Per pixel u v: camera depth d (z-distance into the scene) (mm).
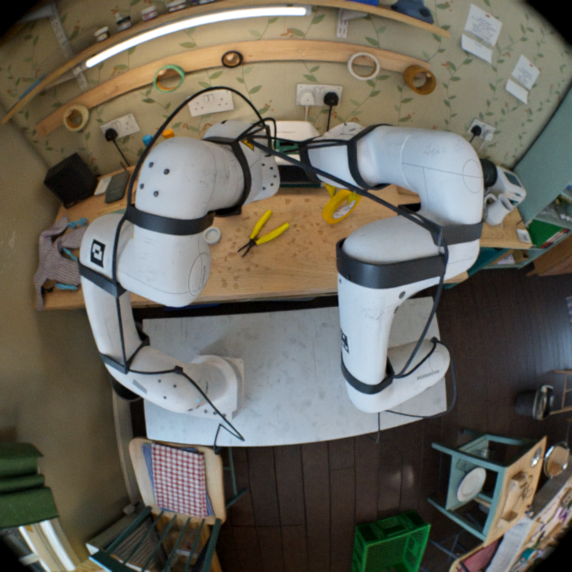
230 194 244
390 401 292
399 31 349
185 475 711
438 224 201
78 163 593
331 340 593
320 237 639
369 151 257
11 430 339
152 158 167
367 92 601
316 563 840
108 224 211
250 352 586
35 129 416
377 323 216
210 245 635
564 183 447
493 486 906
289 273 608
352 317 234
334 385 558
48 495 276
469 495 736
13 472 205
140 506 907
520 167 716
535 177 631
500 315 1358
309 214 663
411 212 220
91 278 219
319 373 568
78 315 914
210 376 394
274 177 375
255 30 389
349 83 574
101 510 601
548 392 946
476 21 187
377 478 1068
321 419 532
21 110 304
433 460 1073
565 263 1022
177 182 170
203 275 231
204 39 393
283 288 596
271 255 624
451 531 815
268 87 593
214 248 632
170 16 213
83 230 661
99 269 214
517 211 765
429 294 1419
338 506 1015
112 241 203
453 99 545
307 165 175
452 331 1338
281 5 239
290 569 822
